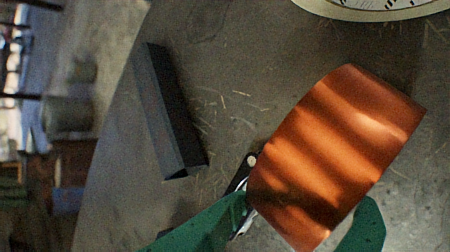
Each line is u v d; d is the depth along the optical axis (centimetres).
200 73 23.8
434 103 12.1
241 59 20.8
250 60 20.3
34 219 210.7
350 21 15.2
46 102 215.7
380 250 6.7
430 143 12.3
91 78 226.9
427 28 12.1
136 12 185.5
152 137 23.0
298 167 8.3
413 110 7.9
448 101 11.6
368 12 12.8
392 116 7.6
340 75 9.0
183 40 25.5
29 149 142.3
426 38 12.2
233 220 10.5
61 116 204.3
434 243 11.7
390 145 7.1
